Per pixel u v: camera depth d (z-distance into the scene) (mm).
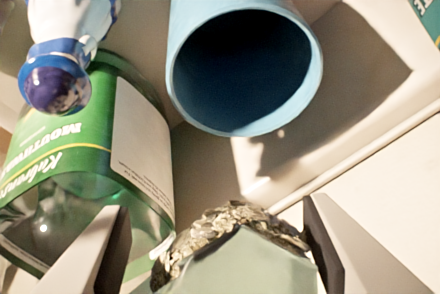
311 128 289
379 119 268
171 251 112
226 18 318
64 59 212
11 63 326
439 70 253
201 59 297
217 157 333
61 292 81
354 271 82
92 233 103
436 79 255
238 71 296
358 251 89
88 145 249
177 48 225
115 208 116
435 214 234
